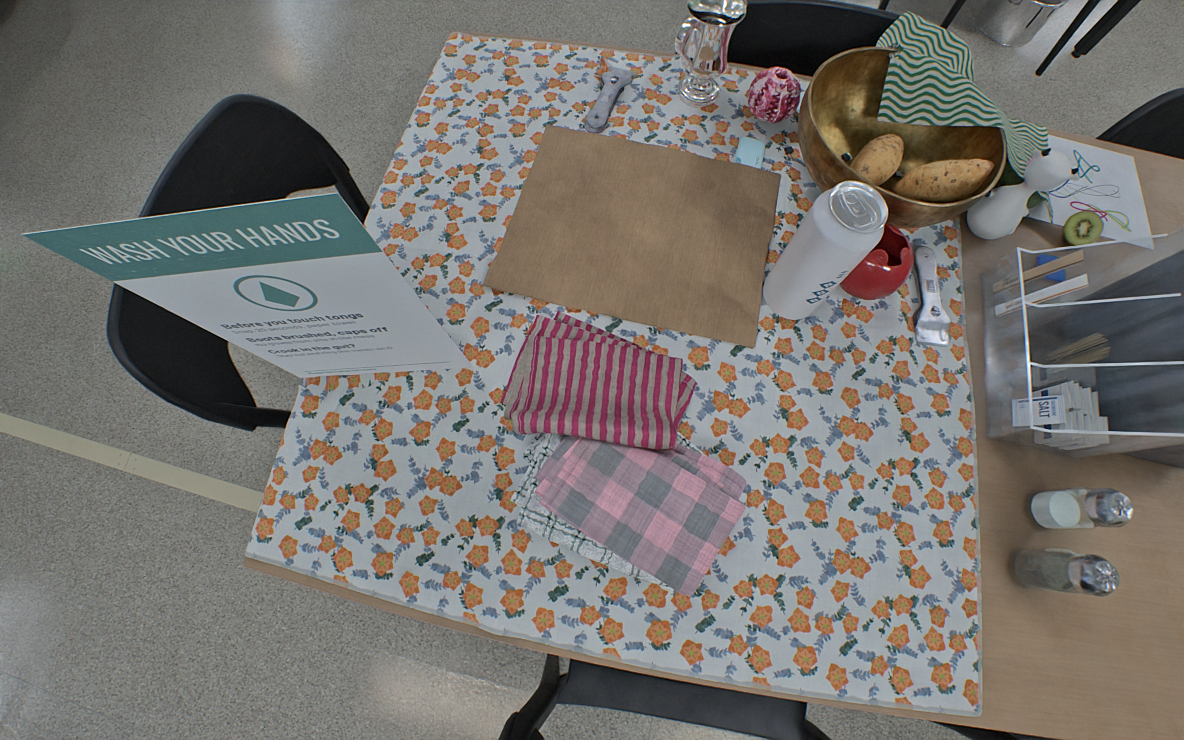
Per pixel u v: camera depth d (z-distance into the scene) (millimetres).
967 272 546
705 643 433
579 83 646
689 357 520
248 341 412
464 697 1054
